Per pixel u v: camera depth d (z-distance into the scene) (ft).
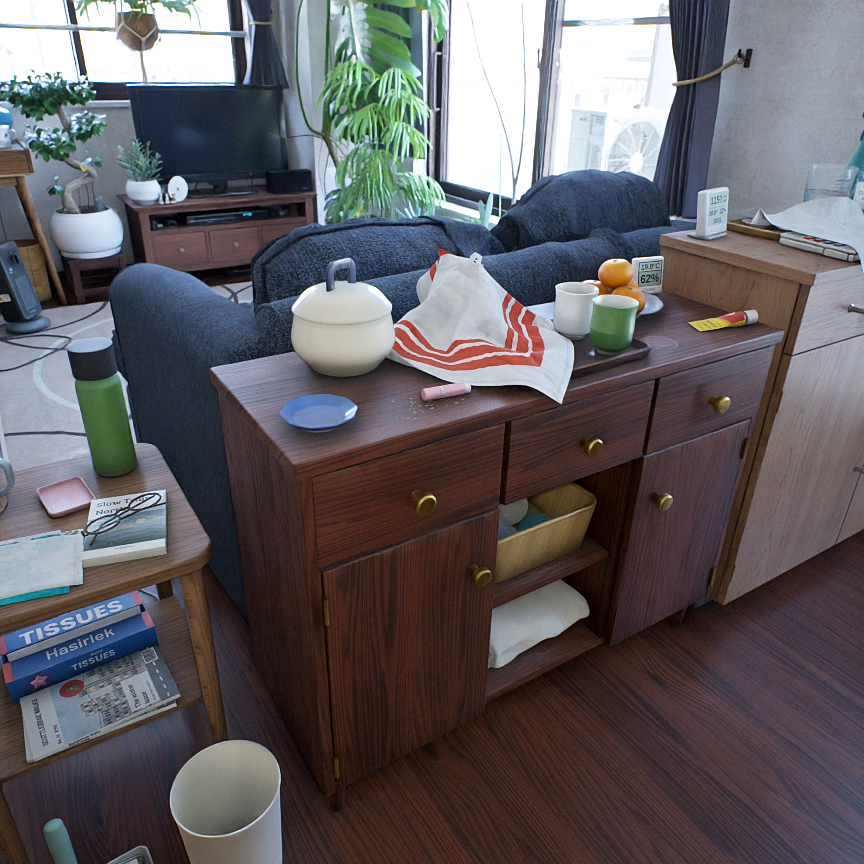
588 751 4.211
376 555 3.053
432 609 3.402
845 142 6.379
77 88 10.307
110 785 3.953
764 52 6.807
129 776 4.004
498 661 4.087
